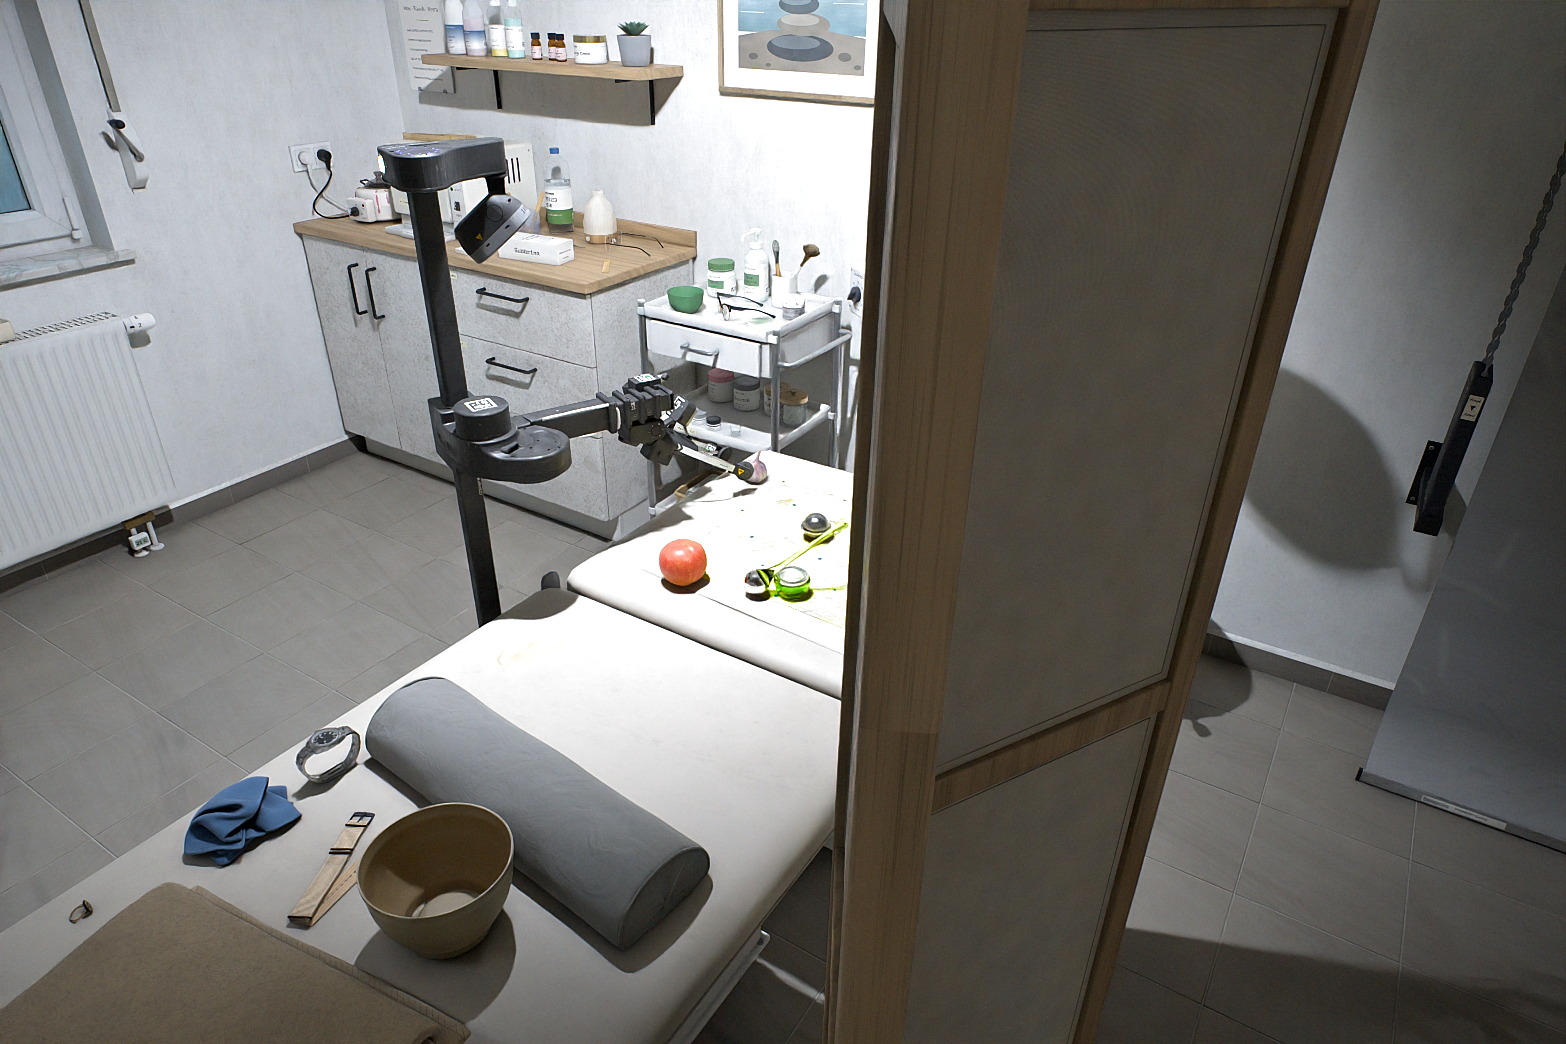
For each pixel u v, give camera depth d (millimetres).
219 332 3254
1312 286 2236
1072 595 940
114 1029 901
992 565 862
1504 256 2025
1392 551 2374
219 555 3148
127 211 2924
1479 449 2189
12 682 2582
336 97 3372
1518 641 2069
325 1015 915
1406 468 2284
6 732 2413
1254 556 2561
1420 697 2224
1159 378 863
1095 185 729
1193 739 2433
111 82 2781
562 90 3159
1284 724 2485
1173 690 1097
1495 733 2169
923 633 265
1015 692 964
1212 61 732
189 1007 924
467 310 3072
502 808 1181
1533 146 1930
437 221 1462
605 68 2789
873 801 297
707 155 2964
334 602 2921
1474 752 2203
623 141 3111
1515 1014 1794
